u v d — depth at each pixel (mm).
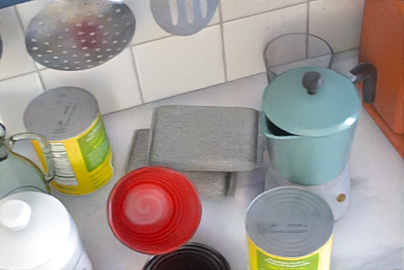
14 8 733
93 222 795
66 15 684
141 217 774
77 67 746
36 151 778
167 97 898
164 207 778
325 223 655
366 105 846
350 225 767
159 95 891
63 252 661
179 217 756
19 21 747
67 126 751
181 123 819
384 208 777
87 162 778
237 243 765
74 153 759
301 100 654
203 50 854
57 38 701
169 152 794
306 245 642
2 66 786
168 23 718
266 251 641
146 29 805
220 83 906
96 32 709
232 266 748
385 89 781
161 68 857
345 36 905
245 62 890
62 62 732
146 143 831
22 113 848
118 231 710
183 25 722
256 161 787
